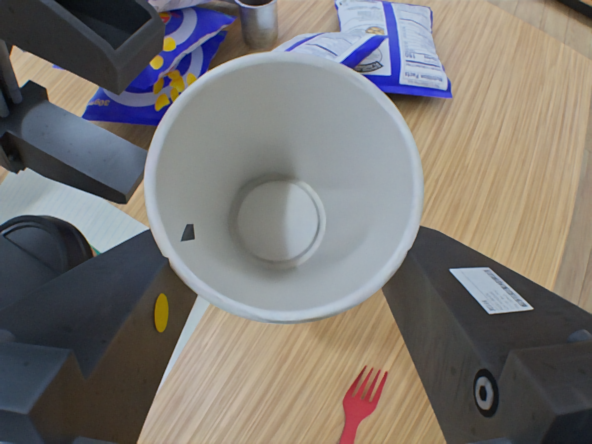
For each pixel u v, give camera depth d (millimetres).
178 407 270
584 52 1456
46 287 74
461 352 61
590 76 406
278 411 270
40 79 393
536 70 402
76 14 95
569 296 1035
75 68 88
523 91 387
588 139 1260
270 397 274
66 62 87
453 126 365
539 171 348
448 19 428
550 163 352
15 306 65
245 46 402
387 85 353
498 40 418
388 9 371
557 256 315
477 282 77
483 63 401
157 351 79
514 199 336
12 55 413
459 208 332
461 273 81
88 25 95
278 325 295
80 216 326
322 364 284
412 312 90
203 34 319
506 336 58
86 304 68
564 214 331
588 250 1091
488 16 436
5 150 142
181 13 312
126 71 89
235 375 280
